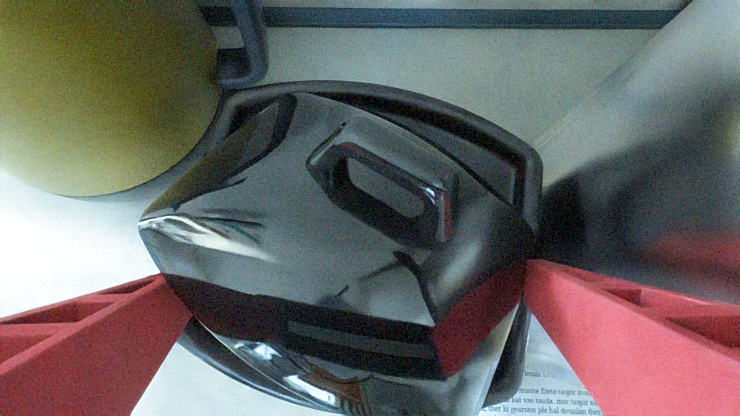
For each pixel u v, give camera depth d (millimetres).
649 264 91
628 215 95
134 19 148
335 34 279
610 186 101
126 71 153
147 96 166
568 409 231
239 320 80
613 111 107
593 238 108
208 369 227
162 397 223
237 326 81
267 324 79
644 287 79
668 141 83
